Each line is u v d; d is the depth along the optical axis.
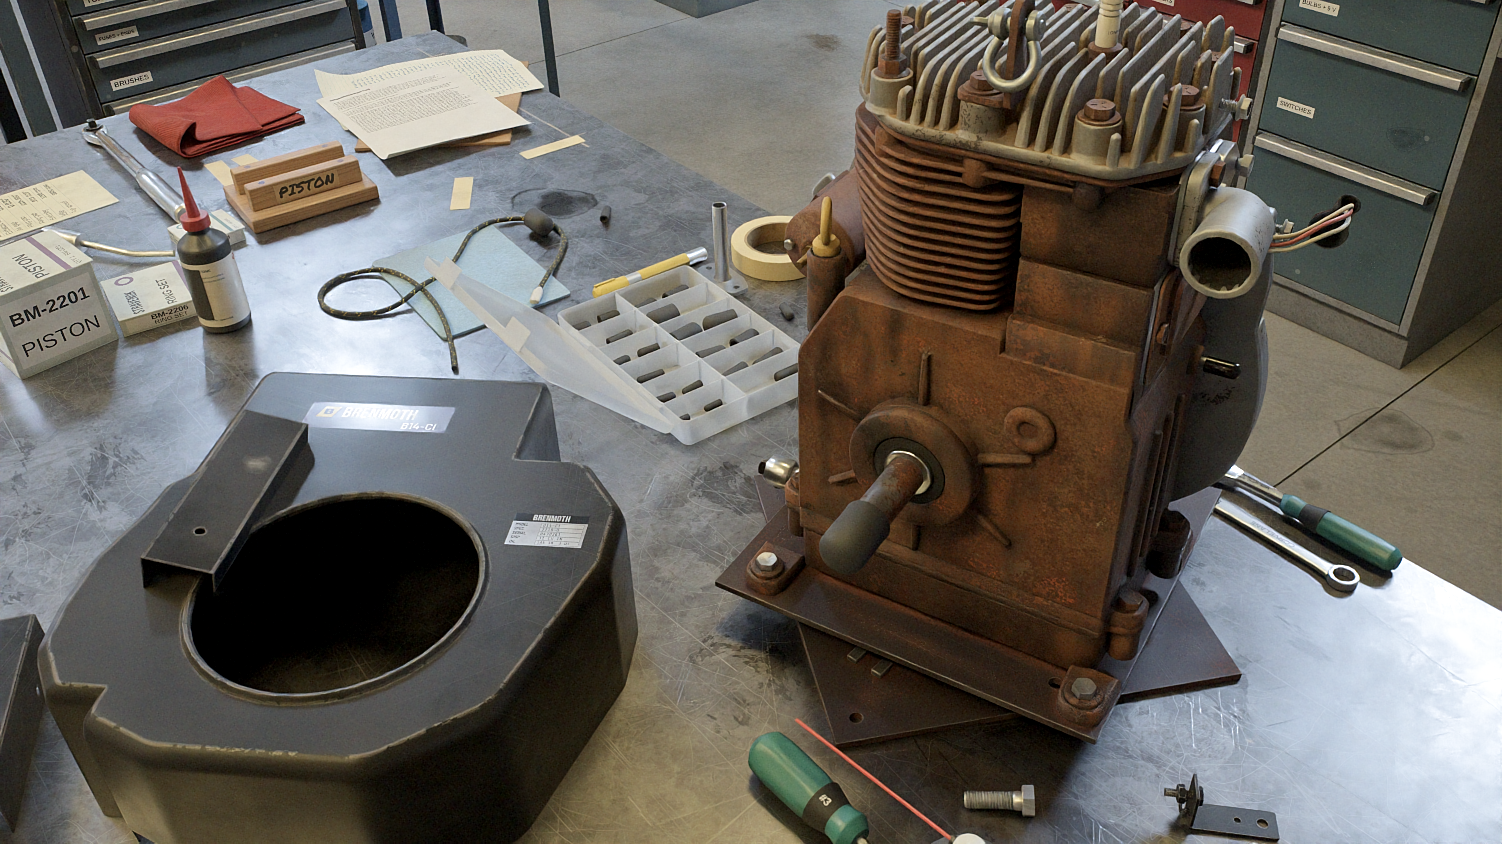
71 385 1.321
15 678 0.935
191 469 1.203
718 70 4.356
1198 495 1.073
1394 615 1.011
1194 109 0.700
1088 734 0.875
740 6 4.867
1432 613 1.012
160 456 1.220
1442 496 2.494
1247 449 2.628
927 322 0.821
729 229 1.553
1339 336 2.923
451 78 1.947
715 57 4.453
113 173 1.726
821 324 0.870
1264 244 0.696
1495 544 2.382
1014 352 0.799
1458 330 2.959
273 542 1.117
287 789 0.778
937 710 0.939
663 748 0.926
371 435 1.027
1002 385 0.816
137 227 1.598
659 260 1.497
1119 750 0.913
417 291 1.433
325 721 0.791
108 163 1.752
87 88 2.780
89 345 1.370
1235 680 0.962
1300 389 2.790
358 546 1.110
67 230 1.545
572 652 0.876
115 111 2.810
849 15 4.755
